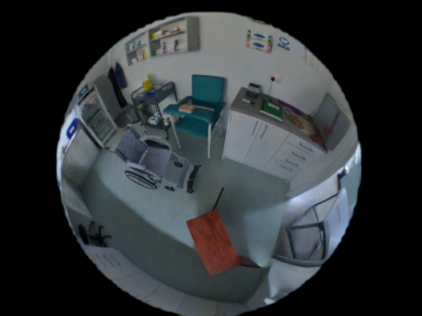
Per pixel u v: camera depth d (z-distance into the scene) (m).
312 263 0.289
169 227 1.162
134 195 1.339
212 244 0.730
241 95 0.975
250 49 0.670
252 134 0.993
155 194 1.368
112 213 1.156
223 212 1.274
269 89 0.996
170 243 1.058
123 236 1.011
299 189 1.050
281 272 0.556
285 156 1.058
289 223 1.140
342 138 0.416
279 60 0.628
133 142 1.032
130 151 1.007
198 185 1.450
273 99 1.007
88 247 0.303
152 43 0.653
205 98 1.322
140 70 1.237
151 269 0.829
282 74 0.755
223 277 0.835
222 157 1.591
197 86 1.214
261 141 1.063
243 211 1.275
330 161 0.601
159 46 0.786
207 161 1.636
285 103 0.989
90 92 0.812
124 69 1.198
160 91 1.299
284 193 1.372
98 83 1.090
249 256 0.972
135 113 1.961
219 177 1.510
